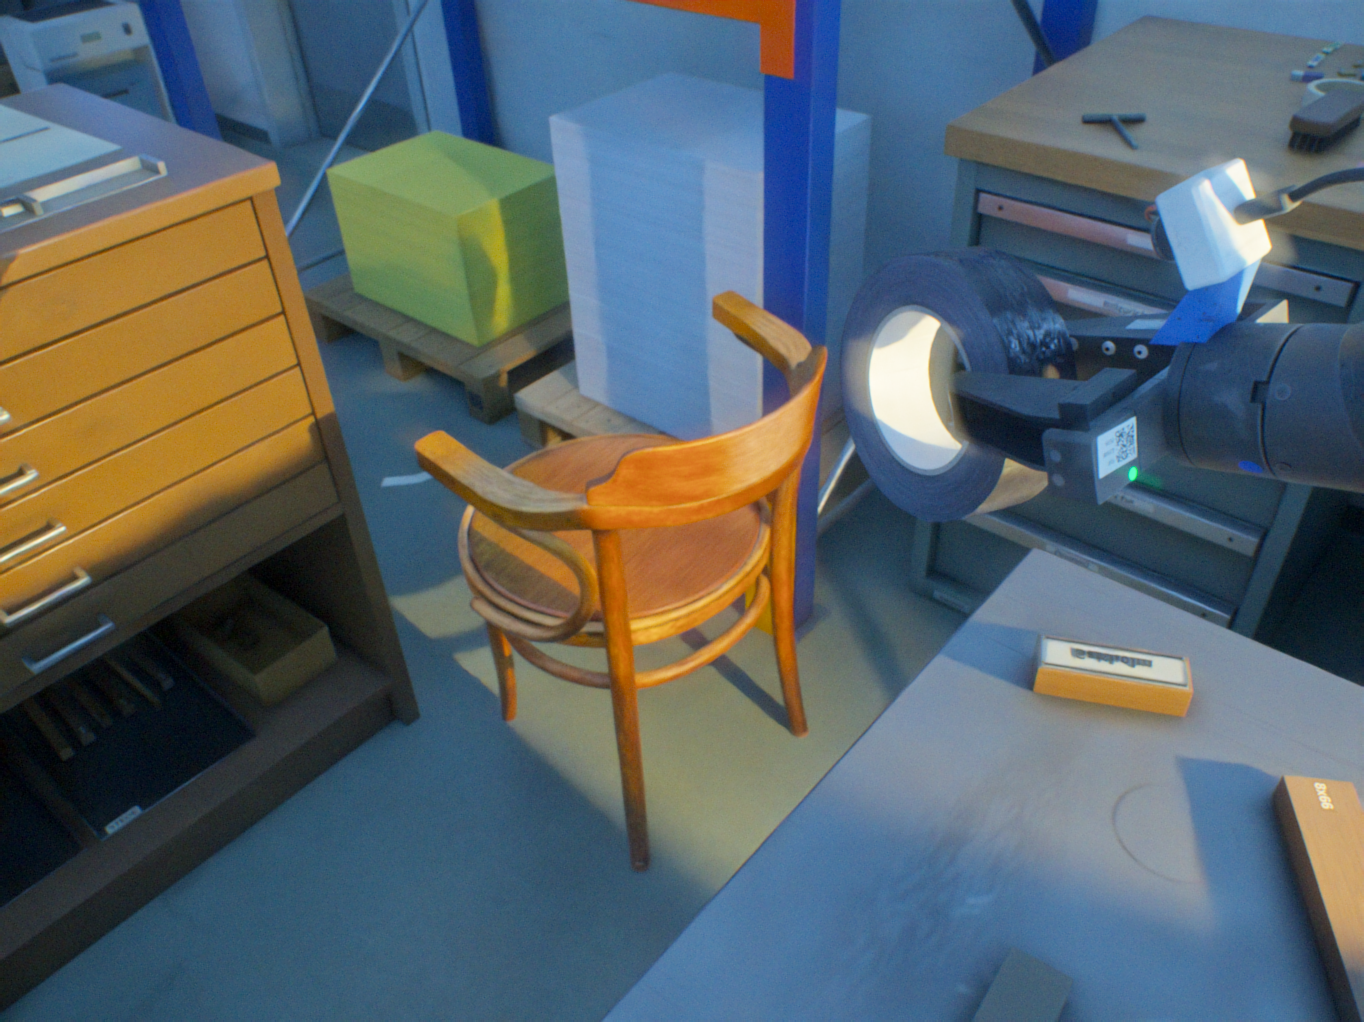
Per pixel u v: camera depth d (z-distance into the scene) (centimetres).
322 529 167.0
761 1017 53.0
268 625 190.2
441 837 168.7
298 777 175.4
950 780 63.8
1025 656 71.4
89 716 175.0
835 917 57.1
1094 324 49.1
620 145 198.7
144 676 181.7
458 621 207.1
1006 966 52.6
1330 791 59.8
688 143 193.5
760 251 190.3
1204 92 158.8
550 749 181.6
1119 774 63.6
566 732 184.4
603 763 178.9
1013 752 65.2
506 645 173.7
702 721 185.2
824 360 129.2
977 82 223.4
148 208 118.7
